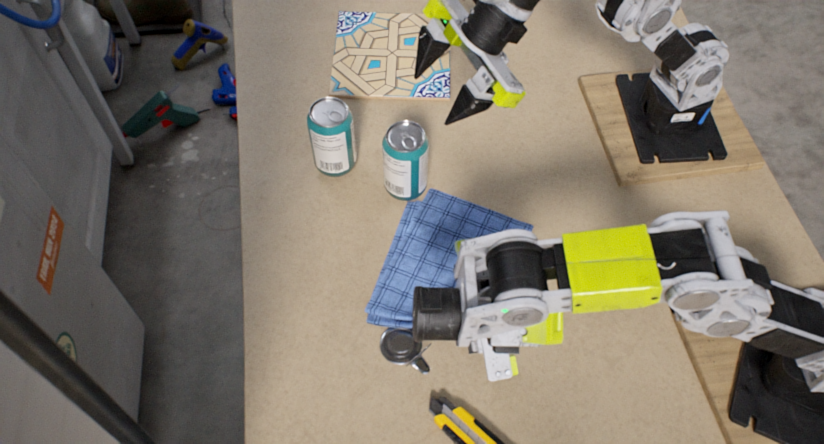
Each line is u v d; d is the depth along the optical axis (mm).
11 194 1173
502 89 775
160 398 1718
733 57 2380
